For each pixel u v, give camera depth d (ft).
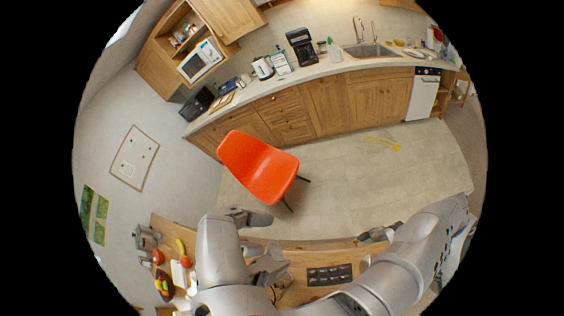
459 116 2.106
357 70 2.604
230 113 4.154
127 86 2.278
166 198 3.906
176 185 4.474
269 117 4.302
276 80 3.413
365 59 2.389
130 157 2.701
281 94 3.541
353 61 2.518
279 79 3.372
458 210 0.172
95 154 1.266
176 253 1.750
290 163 3.720
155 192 3.515
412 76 2.124
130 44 1.151
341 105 3.667
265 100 3.734
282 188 3.430
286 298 0.884
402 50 1.937
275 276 0.327
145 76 2.878
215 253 0.239
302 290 0.890
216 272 0.199
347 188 4.039
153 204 3.313
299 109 3.964
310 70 2.988
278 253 0.417
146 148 3.377
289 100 3.699
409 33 1.710
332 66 2.714
